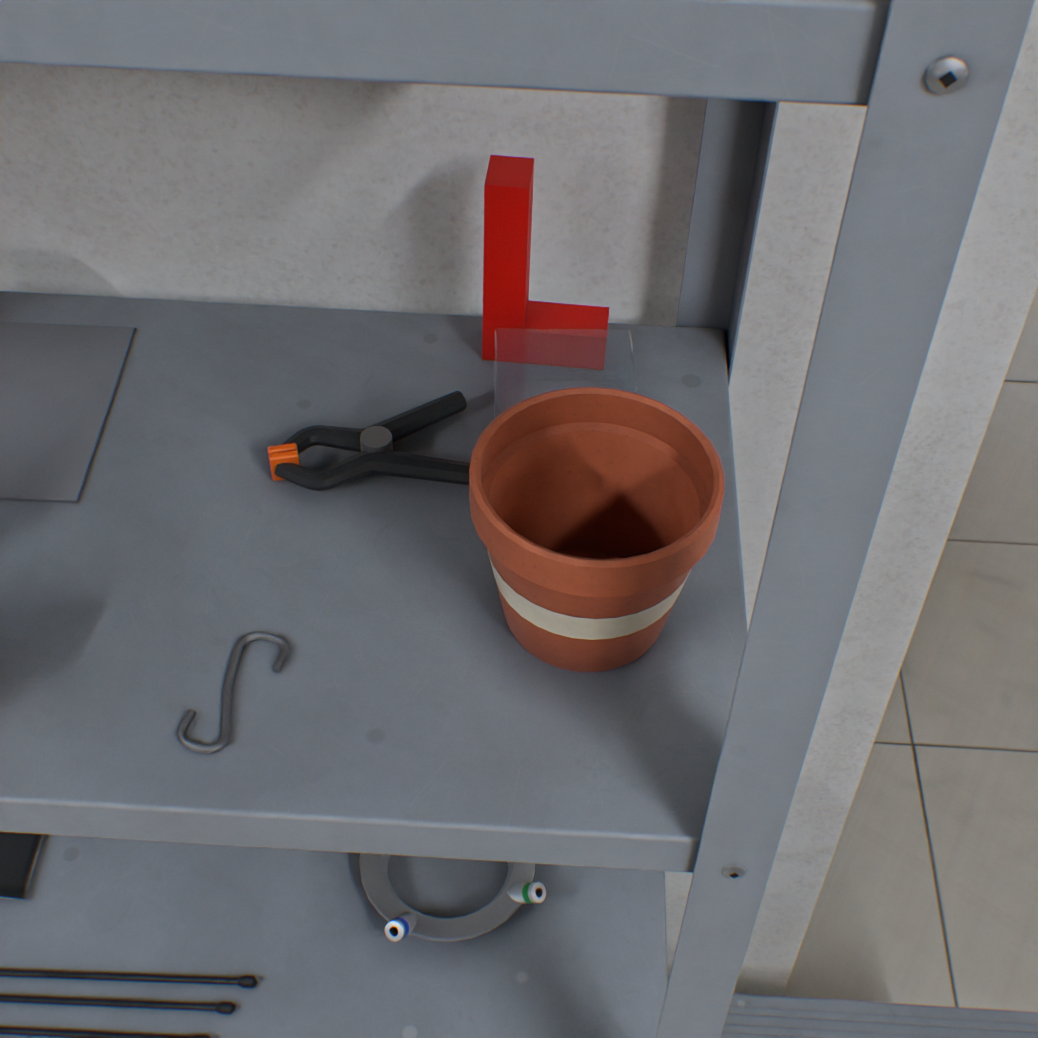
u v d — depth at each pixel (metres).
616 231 0.911
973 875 2.131
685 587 0.756
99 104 0.864
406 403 0.849
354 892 1.071
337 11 0.370
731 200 0.841
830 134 0.853
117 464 0.808
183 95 0.857
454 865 1.088
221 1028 0.996
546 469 0.729
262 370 0.866
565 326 0.863
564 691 0.707
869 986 2.008
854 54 0.371
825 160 0.866
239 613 0.736
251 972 1.025
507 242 0.814
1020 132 0.846
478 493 0.658
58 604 0.737
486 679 0.711
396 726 0.690
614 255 0.924
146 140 0.880
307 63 0.381
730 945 0.712
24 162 0.896
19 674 0.706
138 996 1.011
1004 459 2.750
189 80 0.849
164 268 0.950
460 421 0.840
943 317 0.947
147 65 0.384
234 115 0.865
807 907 1.515
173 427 0.830
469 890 1.074
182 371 0.864
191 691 0.701
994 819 2.198
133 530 0.774
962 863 2.144
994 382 0.984
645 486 0.729
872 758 2.270
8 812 0.664
